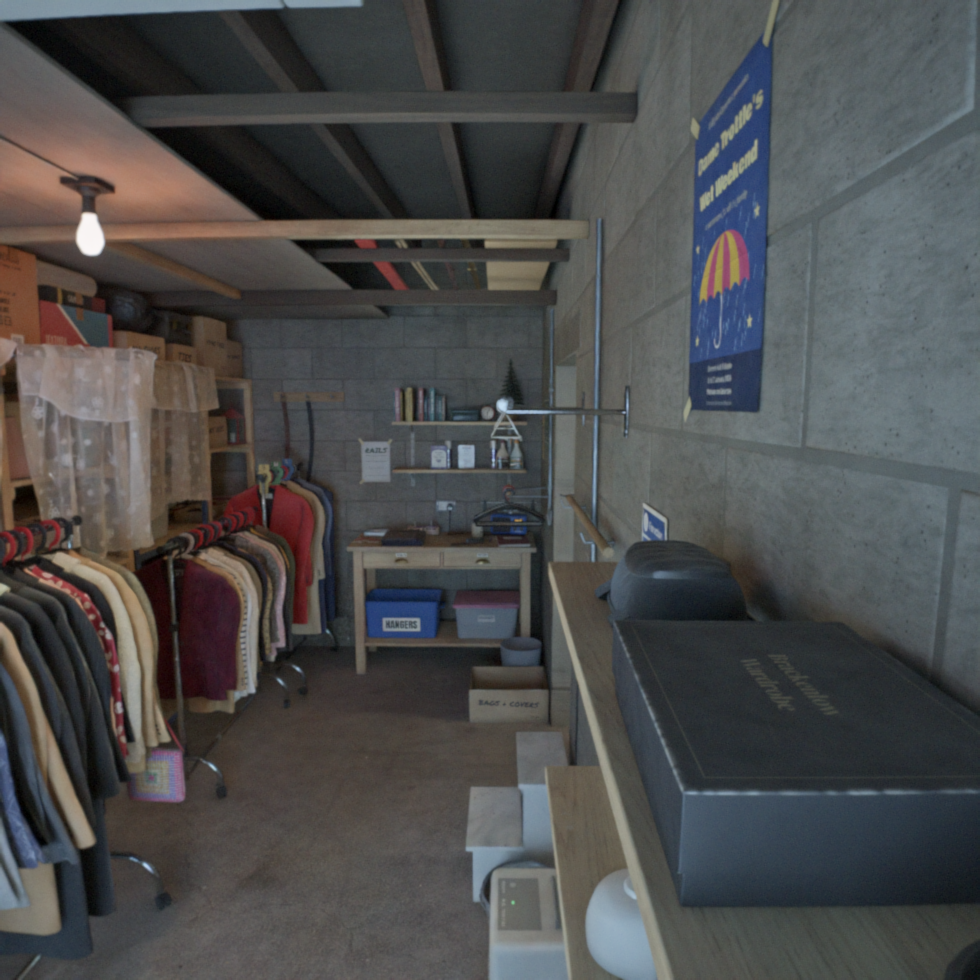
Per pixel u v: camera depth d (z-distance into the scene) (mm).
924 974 260
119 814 2991
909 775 301
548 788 967
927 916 291
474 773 3398
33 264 2558
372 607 4704
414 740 3734
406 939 2307
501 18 1709
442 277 4842
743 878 298
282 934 2318
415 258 2919
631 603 682
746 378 790
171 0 255
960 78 407
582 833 862
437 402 4816
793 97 655
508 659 4321
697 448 1005
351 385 4941
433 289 3989
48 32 1721
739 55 805
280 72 1739
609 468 1834
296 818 3001
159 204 2029
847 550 560
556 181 2832
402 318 4879
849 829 291
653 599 661
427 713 4066
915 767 307
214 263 2914
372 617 4717
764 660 443
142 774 2417
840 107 562
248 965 2177
